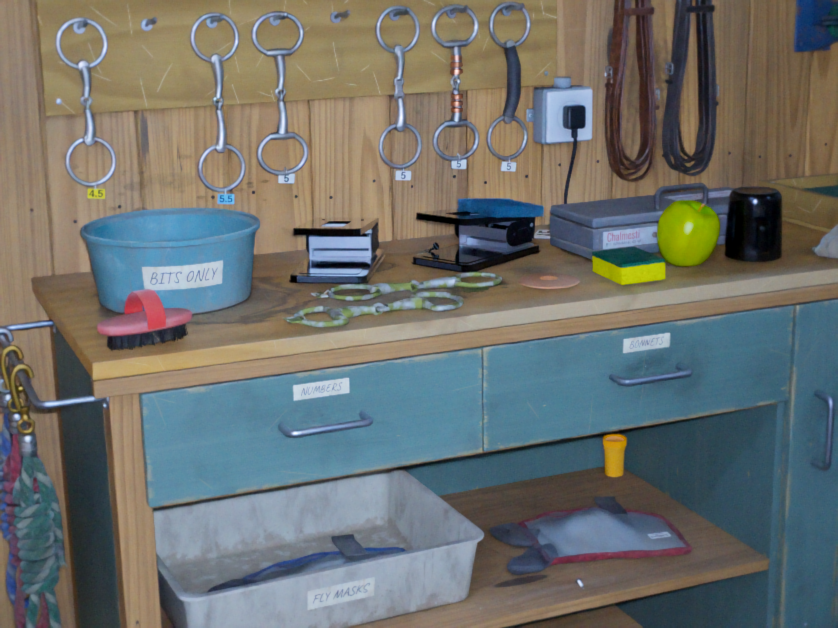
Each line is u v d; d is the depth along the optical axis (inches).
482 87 92.05
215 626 75.22
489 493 97.96
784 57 101.58
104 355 67.95
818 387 84.32
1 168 82.20
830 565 87.96
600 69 96.02
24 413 73.03
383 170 91.51
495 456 98.85
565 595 82.62
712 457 91.46
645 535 88.90
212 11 84.10
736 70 100.24
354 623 79.07
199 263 73.90
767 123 102.32
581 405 78.09
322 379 71.63
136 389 67.82
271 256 88.61
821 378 84.25
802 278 81.93
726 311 80.31
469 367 74.79
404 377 73.42
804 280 82.02
